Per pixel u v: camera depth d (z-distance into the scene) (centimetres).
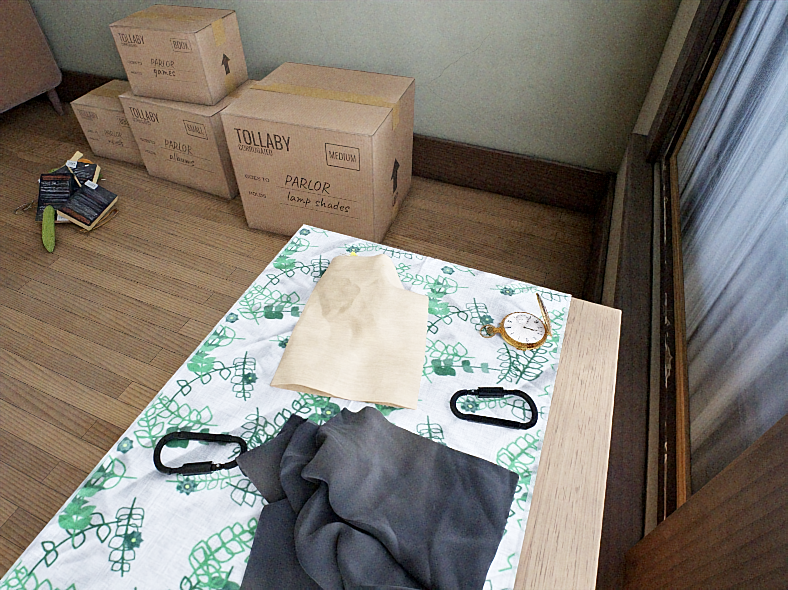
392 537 33.3
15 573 33.5
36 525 94.0
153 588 33.1
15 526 93.8
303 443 38.9
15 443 106.5
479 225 164.0
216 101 157.5
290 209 150.5
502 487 38.3
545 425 42.4
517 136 161.4
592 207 166.3
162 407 43.4
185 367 46.6
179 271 147.2
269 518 35.7
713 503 32.1
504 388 45.1
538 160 162.5
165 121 161.2
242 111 133.6
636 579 41.1
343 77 151.1
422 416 43.0
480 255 153.0
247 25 171.2
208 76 150.7
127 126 178.7
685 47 87.5
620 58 134.2
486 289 54.4
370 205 139.5
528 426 41.6
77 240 157.7
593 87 142.1
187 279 144.7
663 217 81.8
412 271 56.4
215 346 48.4
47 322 132.2
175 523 36.3
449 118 166.3
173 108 155.5
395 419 42.8
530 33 138.8
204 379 45.6
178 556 34.6
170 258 151.4
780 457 26.3
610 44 132.8
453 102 161.9
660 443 53.3
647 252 77.7
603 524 47.8
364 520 34.0
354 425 40.4
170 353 125.0
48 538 35.3
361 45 160.5
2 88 191.0
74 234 159.9
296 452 37.8
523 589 33.4
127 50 151.0
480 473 38.8
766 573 24.4
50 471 102.0
